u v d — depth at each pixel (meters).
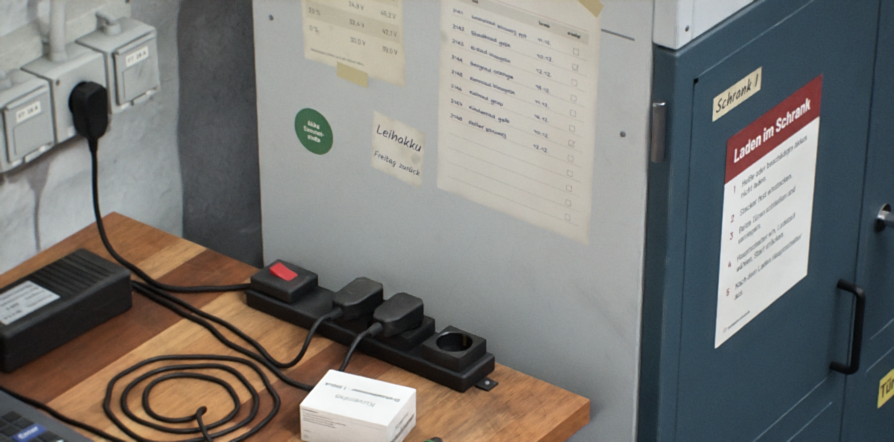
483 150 2.893
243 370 2.831
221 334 2.884
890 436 3.517
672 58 2.684
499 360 3.018
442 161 2.937
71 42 2.958
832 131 3.053
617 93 2.745
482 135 2.884
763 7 2.806
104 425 2.734
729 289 2.953
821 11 2.929
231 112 3.404
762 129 2.895
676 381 2.914
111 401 2.774
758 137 2.893
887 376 3.438
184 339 2.885
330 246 3.107
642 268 2.831
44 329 2.833
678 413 2.941
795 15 2.874
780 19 2.849
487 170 2.902
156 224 3.339
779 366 3.137
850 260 3.216
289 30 2.996
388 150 2.981
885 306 3.358
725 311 2.962
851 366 3.245
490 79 2.842
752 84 2.840
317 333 2.896
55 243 3.182
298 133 3.058
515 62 2.810
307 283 2.923
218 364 2.831
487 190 2.915
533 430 2.739
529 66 2.801
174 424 2.738
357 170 3.026
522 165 2.867
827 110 3.024
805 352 3.189
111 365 2.836
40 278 2.890
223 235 3.477
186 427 2.733
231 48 3.331
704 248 2.868
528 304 2.952
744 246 2.950
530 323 2.963
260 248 3.550
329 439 2.700
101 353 2.857
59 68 2.900
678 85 2.700
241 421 2.735
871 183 3.198
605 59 2.735
